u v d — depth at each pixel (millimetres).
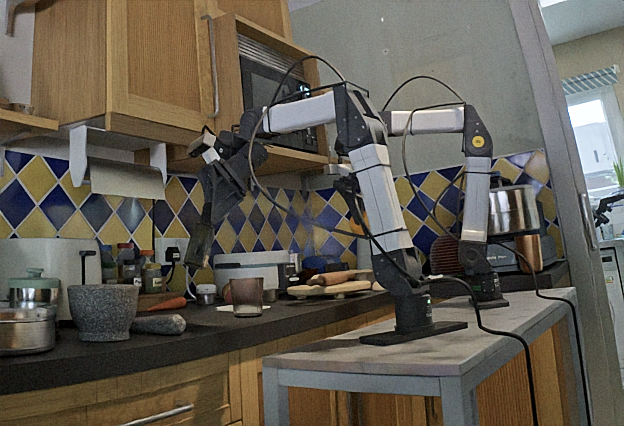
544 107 1983
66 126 1510
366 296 1477
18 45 1650
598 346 1590
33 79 1636
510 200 1611
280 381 779
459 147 2194
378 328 988
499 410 1335
